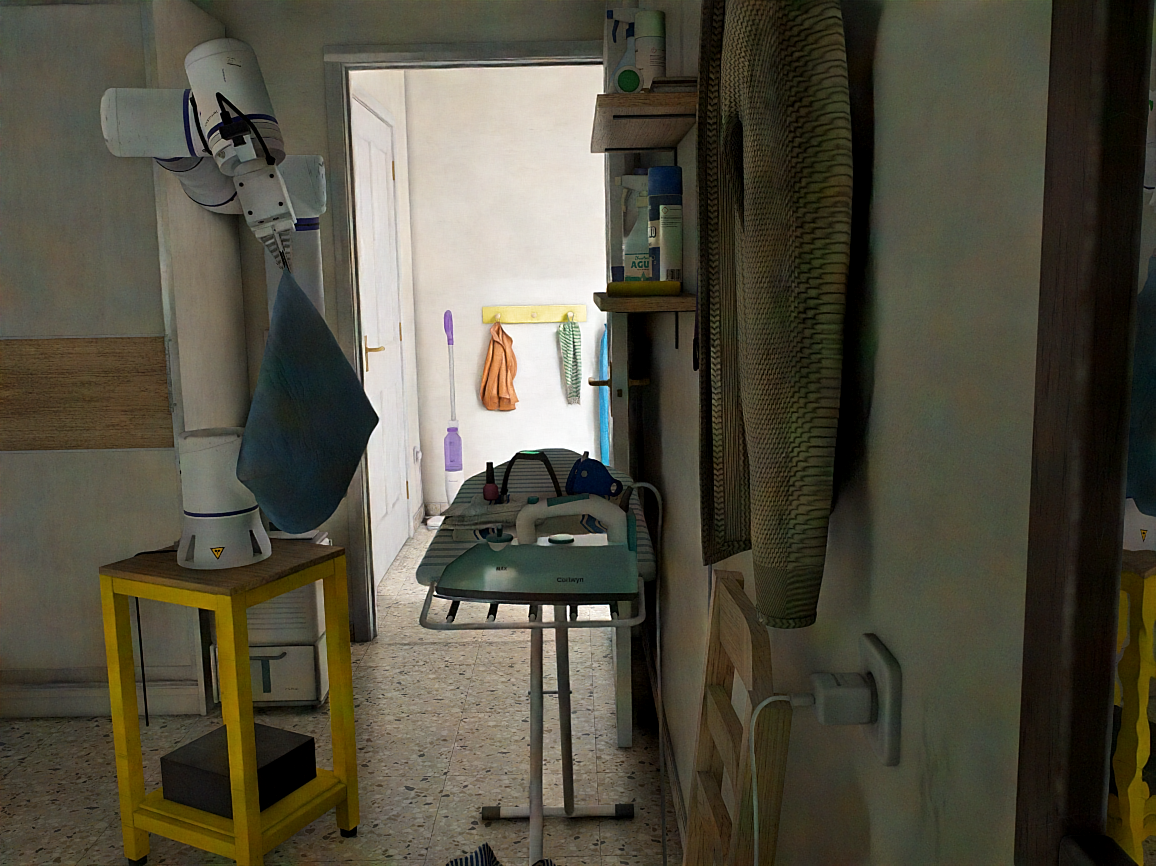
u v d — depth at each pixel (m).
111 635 2.276
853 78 0.864
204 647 3.170
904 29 0.730
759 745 0.873
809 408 0.822
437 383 5.674
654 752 2.873
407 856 2.382
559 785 2.698
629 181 2.029
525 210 5.539
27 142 2.975
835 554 0.957
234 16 3.483
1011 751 0.573
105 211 3.004
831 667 0.980
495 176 5.513
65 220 3.007
